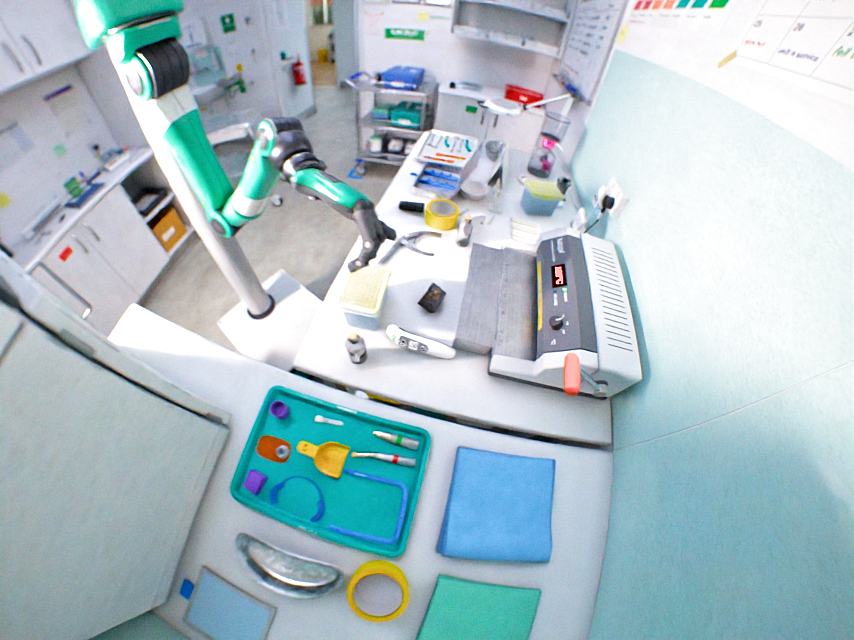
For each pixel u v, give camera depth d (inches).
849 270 4.27
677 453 12.51
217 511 15.39
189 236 75.02
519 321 24.18
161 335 23.05
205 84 92.98
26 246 30.27
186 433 13.84
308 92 127.99
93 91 36.41
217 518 15.09
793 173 6.68
